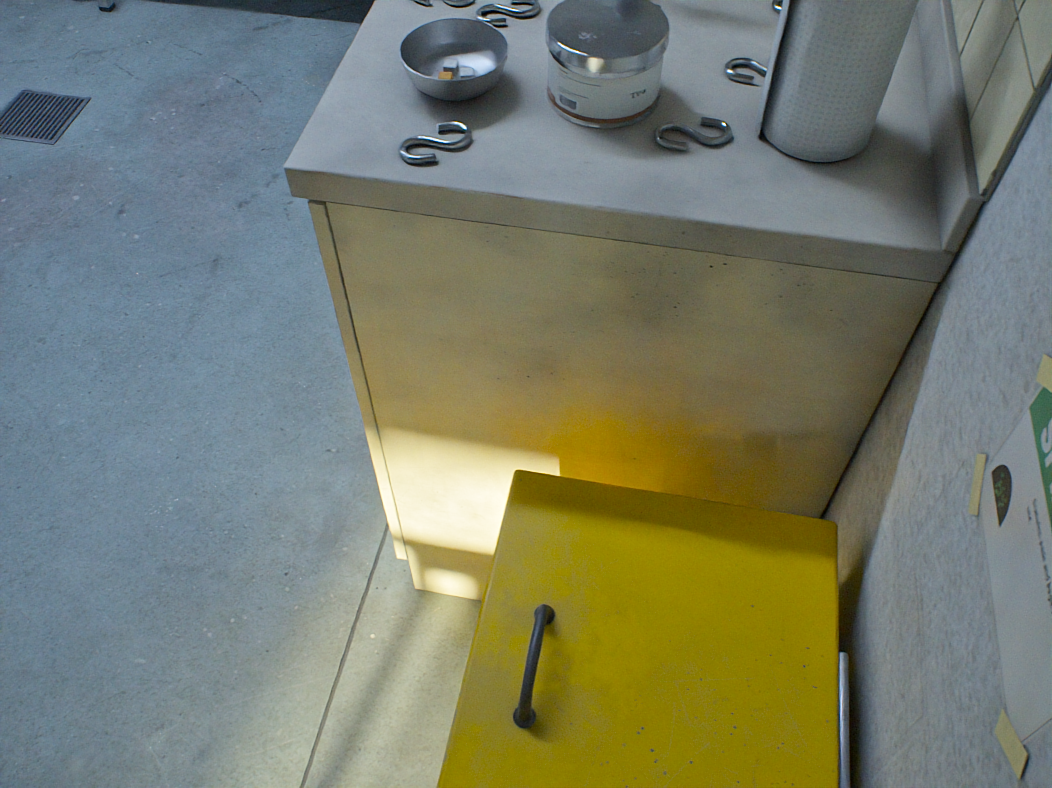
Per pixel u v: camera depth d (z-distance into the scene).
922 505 0.784
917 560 0.775
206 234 2.114
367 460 1.737
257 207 2.169
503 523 0.955
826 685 0.849
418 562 1.492
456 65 0.935
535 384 1.054
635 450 1.120
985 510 0.643
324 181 0.866
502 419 1.123
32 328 1.943
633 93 0.870
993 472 0.640
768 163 0.862
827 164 0.860
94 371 1.871
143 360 1.888
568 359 1.007
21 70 2.512
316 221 0.915
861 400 0.965
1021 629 0.559
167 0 2.724
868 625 0.888
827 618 0.889
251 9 2.692
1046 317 0.596
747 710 0.836
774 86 0.843
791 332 0.906
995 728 0.572
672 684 0.851
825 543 0.938
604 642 0.876
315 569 1.601
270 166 2.260
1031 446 0.585
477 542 1.395
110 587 1.582
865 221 0.813
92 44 2.586
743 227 0.812
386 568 1.601
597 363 1.003
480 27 0.940
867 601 0.905
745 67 0.955
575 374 1.025
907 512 0.822
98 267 2.052
